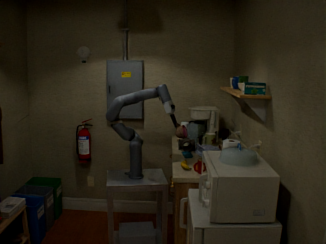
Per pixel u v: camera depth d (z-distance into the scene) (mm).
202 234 1448
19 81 2911
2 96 2592
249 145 2348
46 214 2774
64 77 3078
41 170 3262
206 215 1549
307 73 1331
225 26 2936
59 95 3112
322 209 1145
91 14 2961
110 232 2279
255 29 2197
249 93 1875
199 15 2928
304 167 1344
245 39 2507
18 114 2912
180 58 3006
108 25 2974
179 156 2388
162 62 3019
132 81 2965
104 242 2687
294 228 1409
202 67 3014
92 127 3157
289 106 1550
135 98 2225
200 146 2410
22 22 2897
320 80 1204
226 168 1514
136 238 2377
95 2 2939
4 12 2530
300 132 1404
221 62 2998
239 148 1607
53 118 3156
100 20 2968
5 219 2158
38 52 3042
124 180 2322
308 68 1319
